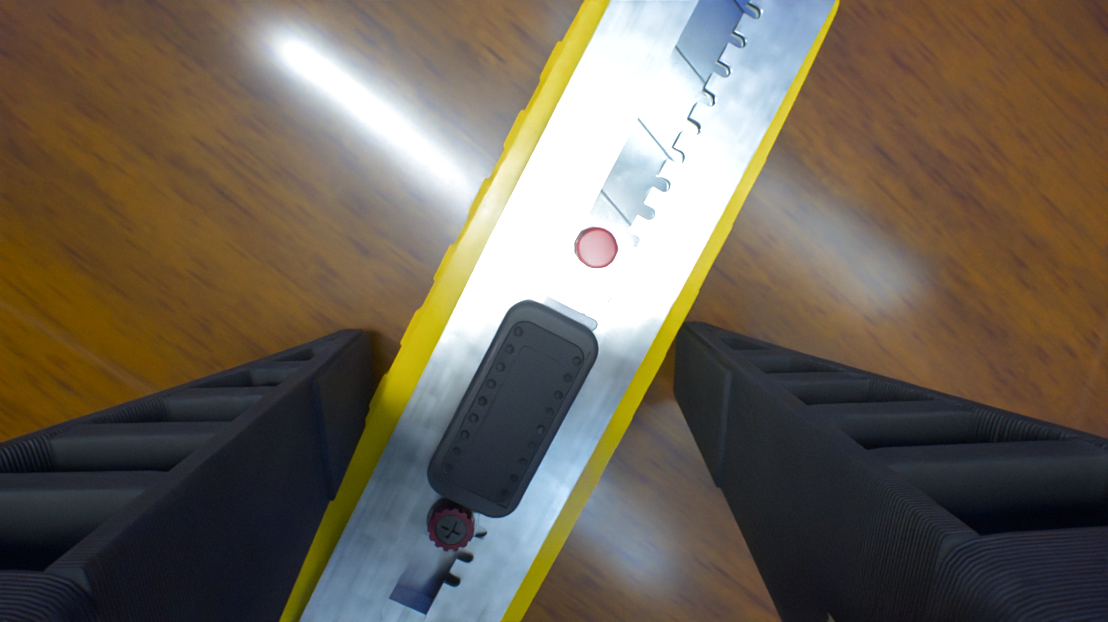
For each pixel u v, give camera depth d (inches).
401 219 4.52
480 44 4.38
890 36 4.52
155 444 2.48
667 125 3.74
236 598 2.36
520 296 3.79
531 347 3.66
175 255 4.48
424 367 4.00
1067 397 4.99
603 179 3.72
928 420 2.64
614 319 3.84
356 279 4.57
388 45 4.35
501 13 4.36
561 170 3.70
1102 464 2.19
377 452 4.06
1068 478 2.20
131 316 4.52
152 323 4.54
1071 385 4.97
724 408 3.45
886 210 4.69
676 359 4.49
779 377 3.13
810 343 4.81
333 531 4.12
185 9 4.25
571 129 3.67
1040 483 2.20
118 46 4.26
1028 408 4.98
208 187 4.42
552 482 3.96
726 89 3.68
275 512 2.76
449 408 3.86
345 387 3.76
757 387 3.03
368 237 4.53
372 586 4.00
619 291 3.81
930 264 4.77
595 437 3.94
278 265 4.53
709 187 3.75
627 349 3.87
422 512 3.95
